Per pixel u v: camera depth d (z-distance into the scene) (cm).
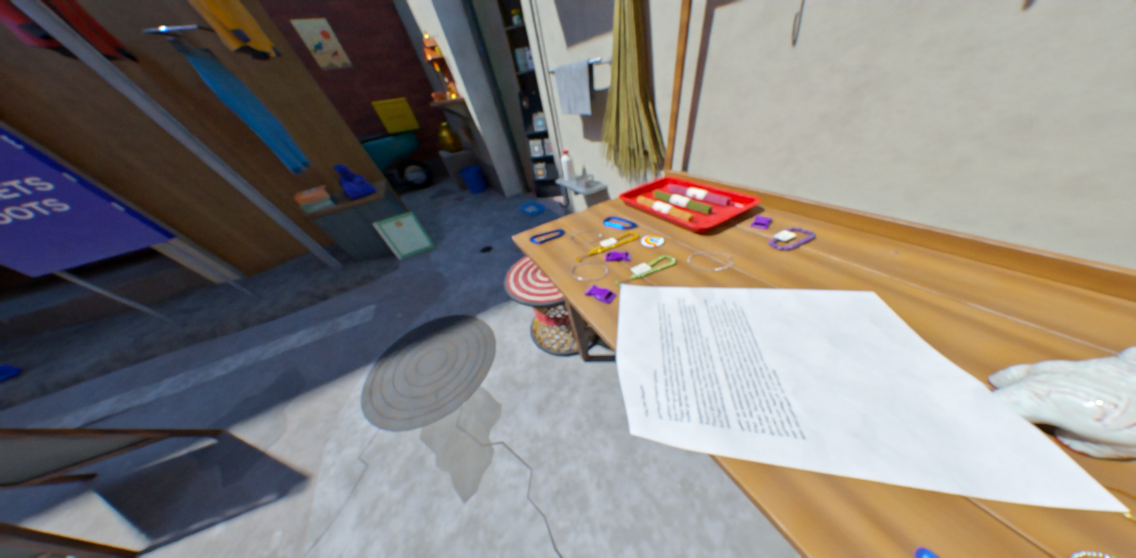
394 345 125.2
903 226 34.9
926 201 34.8
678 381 25.0
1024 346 23.0
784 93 41.7
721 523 62.0
